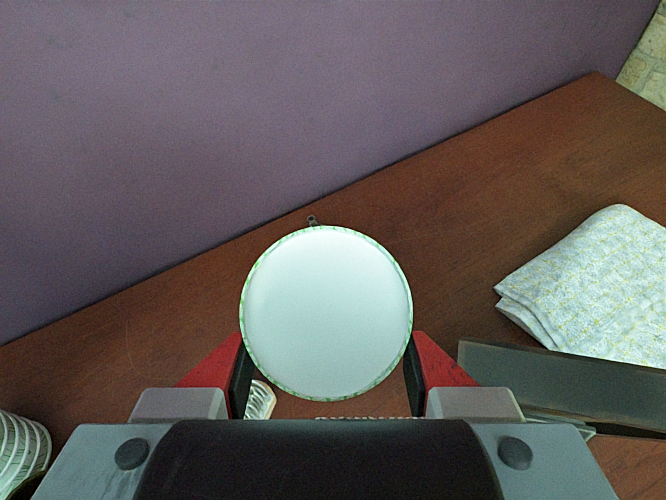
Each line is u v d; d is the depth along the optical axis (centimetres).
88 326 50.5
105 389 46.0
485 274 51.7
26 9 29.8
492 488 6.0
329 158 56.6
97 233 46.3
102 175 41.7
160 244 52.3
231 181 50.7
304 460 6.4
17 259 43.7
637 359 42.5
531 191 58.8
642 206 56.3
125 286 54.4
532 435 8.5
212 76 40.1
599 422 37.6
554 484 7.7
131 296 52.5
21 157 36.7
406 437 6.8
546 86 71.2
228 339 13.3
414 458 6.4
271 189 55.2
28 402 45.7
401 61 50.8
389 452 6.5
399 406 43.4
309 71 45.2
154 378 46.4
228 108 43.4
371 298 13.4
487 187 59.6
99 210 44.4
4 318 48.3
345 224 57.2
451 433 6.9
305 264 13.7
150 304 51.7
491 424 8.8
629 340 43.3
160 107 39.7
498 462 8.0
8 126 34.5
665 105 76.3
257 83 43.1
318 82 46.8
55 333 50.2
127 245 49.7
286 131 49.5
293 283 13.6
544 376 24.0
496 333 47.3
